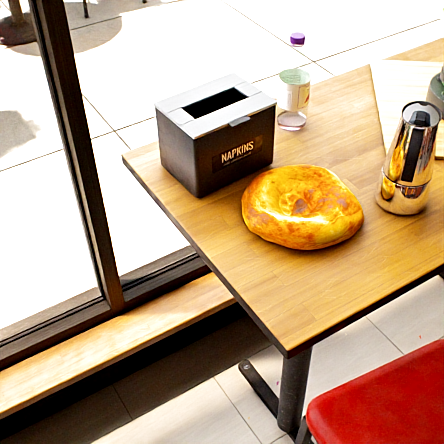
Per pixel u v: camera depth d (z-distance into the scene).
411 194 1.120
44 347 1.838
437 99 1.358
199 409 2.025
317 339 0.980
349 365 2.139
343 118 1.394
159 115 1.168
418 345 2.194
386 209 1.162
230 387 2.083
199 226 1.147
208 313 1.951
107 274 1.792
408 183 1.105
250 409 2.022
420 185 1.111
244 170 1.227
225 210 1.178
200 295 1.984
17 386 1.750
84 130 1.444
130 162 1.288
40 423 1.993
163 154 1.234
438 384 1.217
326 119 1.392
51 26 1.246
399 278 1.050
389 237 1.120
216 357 2.170
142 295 1.941
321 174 1.194
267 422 1.988
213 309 1.953
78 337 1.870
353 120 1.388
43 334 1.830
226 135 1.135
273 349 2.191
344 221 1.097
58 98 1.403
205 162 1.144
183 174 1.196
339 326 0.995
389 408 1.182
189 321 1.920
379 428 1.152
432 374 1.237
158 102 1.169
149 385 2.092
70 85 1.352
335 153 1.302
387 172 1.124
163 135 1.193
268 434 1.958
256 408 2.025
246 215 1.121
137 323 1.906
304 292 1.030
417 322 2.267
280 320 0.989
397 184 1.116
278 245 1.109
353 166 1.269
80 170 1.509
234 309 2.228
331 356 2.167
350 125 1.374
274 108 1.172
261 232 1.093
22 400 1.717
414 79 1.494
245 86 1.206
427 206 1.179
